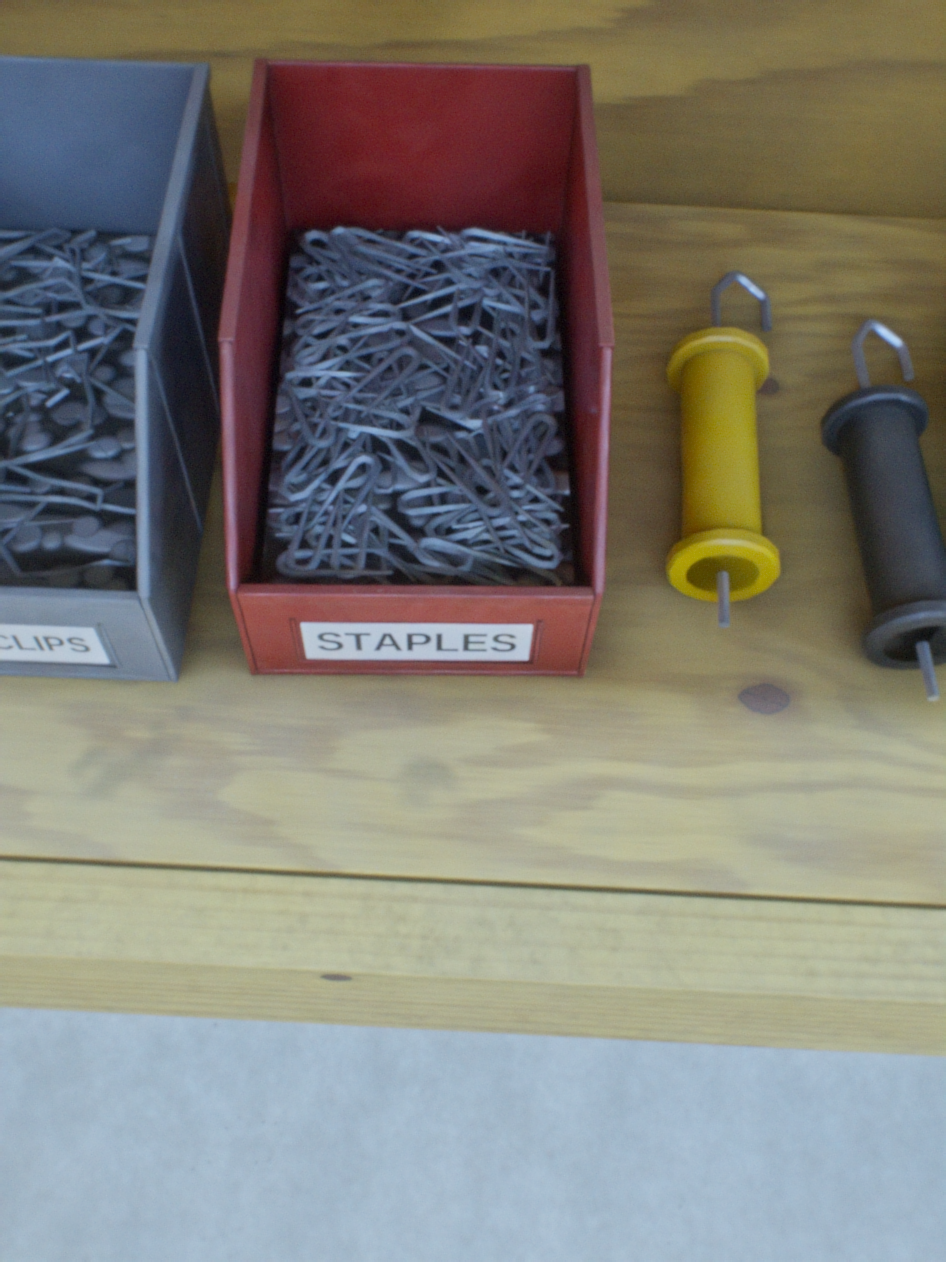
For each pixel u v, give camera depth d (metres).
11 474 0.521
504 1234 0.629
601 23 0.729
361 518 0.504
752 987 0.456
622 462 0.577
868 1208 0.639
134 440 0.532
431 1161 0.645
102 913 0.463
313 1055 0.670
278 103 0.539
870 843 0.486
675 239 0.654
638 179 0.823
